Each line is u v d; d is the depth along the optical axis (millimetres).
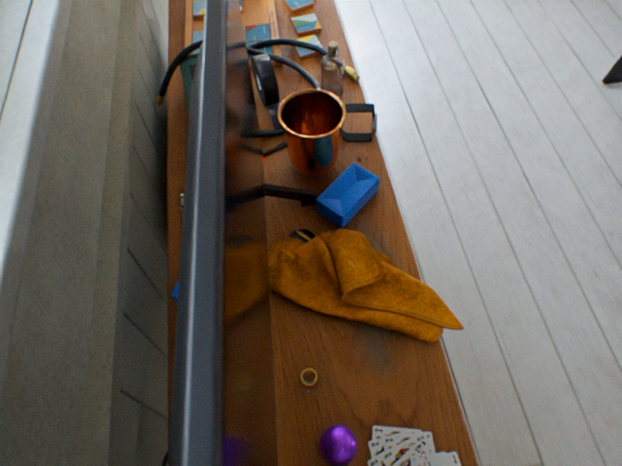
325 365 592
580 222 1553
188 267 346
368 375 584
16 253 328
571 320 1379
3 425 330
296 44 893
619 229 1536
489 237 1533
